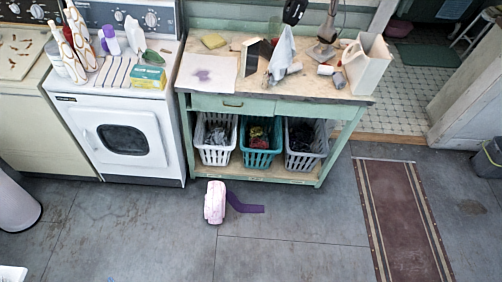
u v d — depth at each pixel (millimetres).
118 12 1564
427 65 3181
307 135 2172
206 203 1997
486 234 2108
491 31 2133
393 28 3369
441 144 2493
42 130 1700
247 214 2127
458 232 2108
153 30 1625
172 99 1578
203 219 2092
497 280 1927
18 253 1911
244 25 1727
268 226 2081
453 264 1976
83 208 2106
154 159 1845
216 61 1587
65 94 1459
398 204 2214
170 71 1506
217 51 1642
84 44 1363
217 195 1820
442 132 2395
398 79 3052
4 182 1709
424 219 2152
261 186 2264
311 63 1612
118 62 1521
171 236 2013
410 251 2011
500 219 2179
